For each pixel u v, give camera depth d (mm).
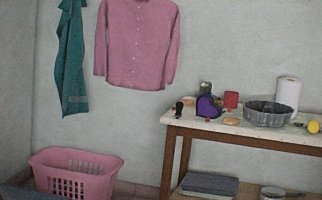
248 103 3225
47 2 3677
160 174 3820
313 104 3444
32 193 3129
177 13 3443
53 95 3850
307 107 3458
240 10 3395
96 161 3834
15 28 3481
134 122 3761
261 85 3490
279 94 3260
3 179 3683
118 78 3635
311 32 3329
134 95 3709
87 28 3660
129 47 3552
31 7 3618
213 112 3141
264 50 3427
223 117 3217
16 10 3448
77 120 3858
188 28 3502
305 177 3583
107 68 3655
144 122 3744
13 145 3739
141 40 3537
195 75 3574
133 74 3605
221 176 3530
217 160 3695
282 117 3057
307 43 3352
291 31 3356
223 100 3402
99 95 3768
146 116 3729
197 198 3363
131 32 3532
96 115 3813
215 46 3493
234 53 3476
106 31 3634
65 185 3579
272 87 3477
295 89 3223
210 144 3676
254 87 3505
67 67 3617
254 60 3459
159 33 3482
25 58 3680
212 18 3449
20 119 3770
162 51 3507
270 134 3016
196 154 3718
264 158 3614
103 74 3646
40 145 3983
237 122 3088
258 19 3384
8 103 3578
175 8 3422
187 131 3162
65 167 3893
